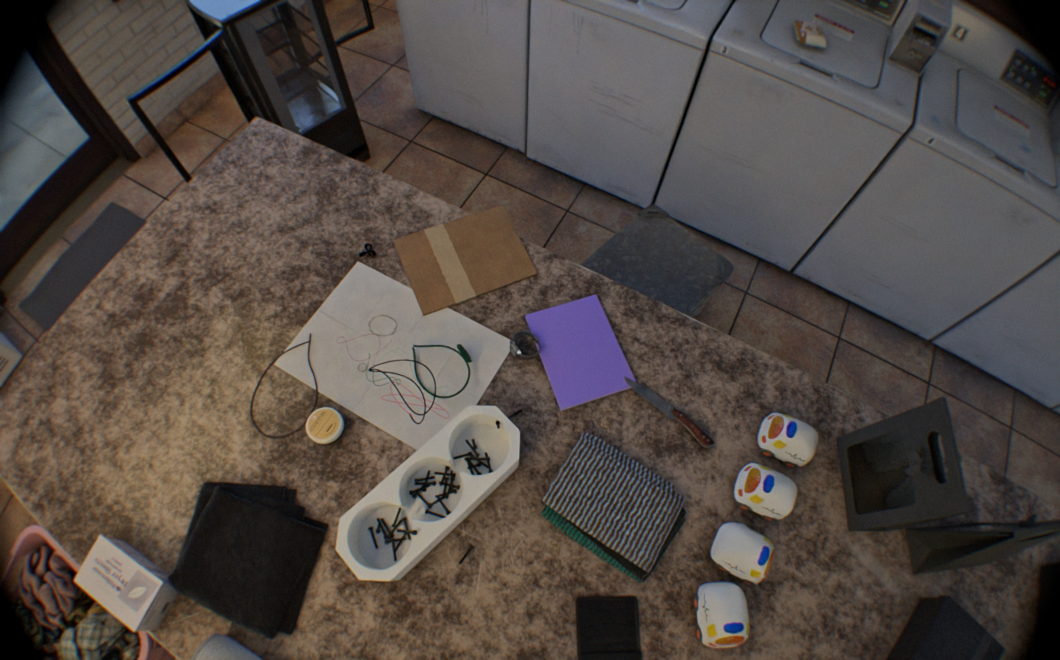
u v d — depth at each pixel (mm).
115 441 970
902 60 1550
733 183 2001
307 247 1182
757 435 1024
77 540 882
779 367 1090
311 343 1078
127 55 2114
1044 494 1858
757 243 2195
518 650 849
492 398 1040
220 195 1243
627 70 1805
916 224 1707
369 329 1094
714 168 1989
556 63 1930
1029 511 961
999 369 2000
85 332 1071
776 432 968
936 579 906
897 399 2029
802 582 905
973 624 796
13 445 950
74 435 970
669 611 882
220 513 887
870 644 857
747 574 868
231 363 1053
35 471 931
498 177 2452
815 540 938
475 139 2554
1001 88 1571
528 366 1072
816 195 1844
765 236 2139
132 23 2050
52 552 1112
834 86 1488
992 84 1578
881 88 1498
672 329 1121
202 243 1180
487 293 1144
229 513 892
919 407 826
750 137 1793
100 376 1028
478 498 880
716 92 1716
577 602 881
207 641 773
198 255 1165
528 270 1169
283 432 996
